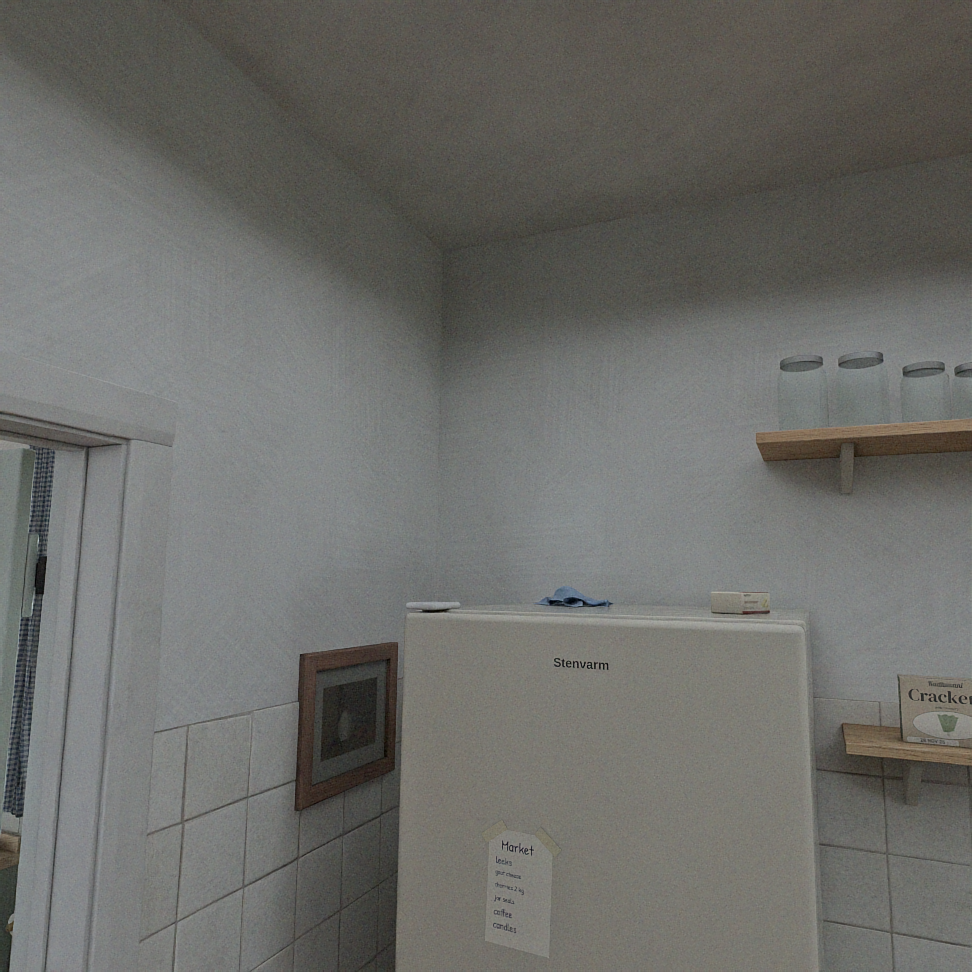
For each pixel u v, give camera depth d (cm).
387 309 185.3
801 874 98.5
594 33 128.9
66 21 106.7
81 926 104.1
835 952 154.2
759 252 178.4
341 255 167.8
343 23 127.4
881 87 141.8
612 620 113.4
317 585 155.0
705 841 103.8
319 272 160.0
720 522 174.5
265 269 144.0
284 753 142.9
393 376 186.7
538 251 202.7
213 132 132.6
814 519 166.3
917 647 155.2
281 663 143.7
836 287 170.3
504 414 200.9
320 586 156.0
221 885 126.8
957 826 148.3
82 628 111.3
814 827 107.5
